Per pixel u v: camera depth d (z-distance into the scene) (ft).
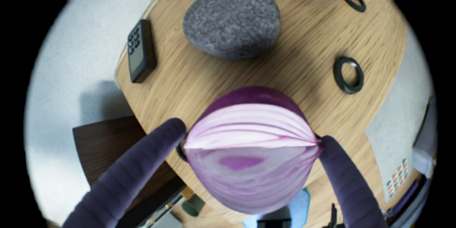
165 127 0.215
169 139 0.210
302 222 2.137
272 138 0.187
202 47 0.251
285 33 0.259
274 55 0.286
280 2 0.231
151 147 0.170
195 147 0.245
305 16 0.222
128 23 0.385
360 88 0.204
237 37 0.212
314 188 2.733
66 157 0.407
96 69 0.413
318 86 0.266
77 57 0.232
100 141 0.478
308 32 0.236
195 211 3.465
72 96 0.327
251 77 0.318
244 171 0.208
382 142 1.756
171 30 0.359
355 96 0.230
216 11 0.208
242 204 0.188
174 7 0.333
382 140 1.748
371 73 0.188
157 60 0.404
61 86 0.209
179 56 0.370
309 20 0.223
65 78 0.217
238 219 0.435
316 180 2.683
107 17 0.239
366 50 0.174
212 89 0.358
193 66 0.362
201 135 0.206
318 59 0.249
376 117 1.774
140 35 0.346
